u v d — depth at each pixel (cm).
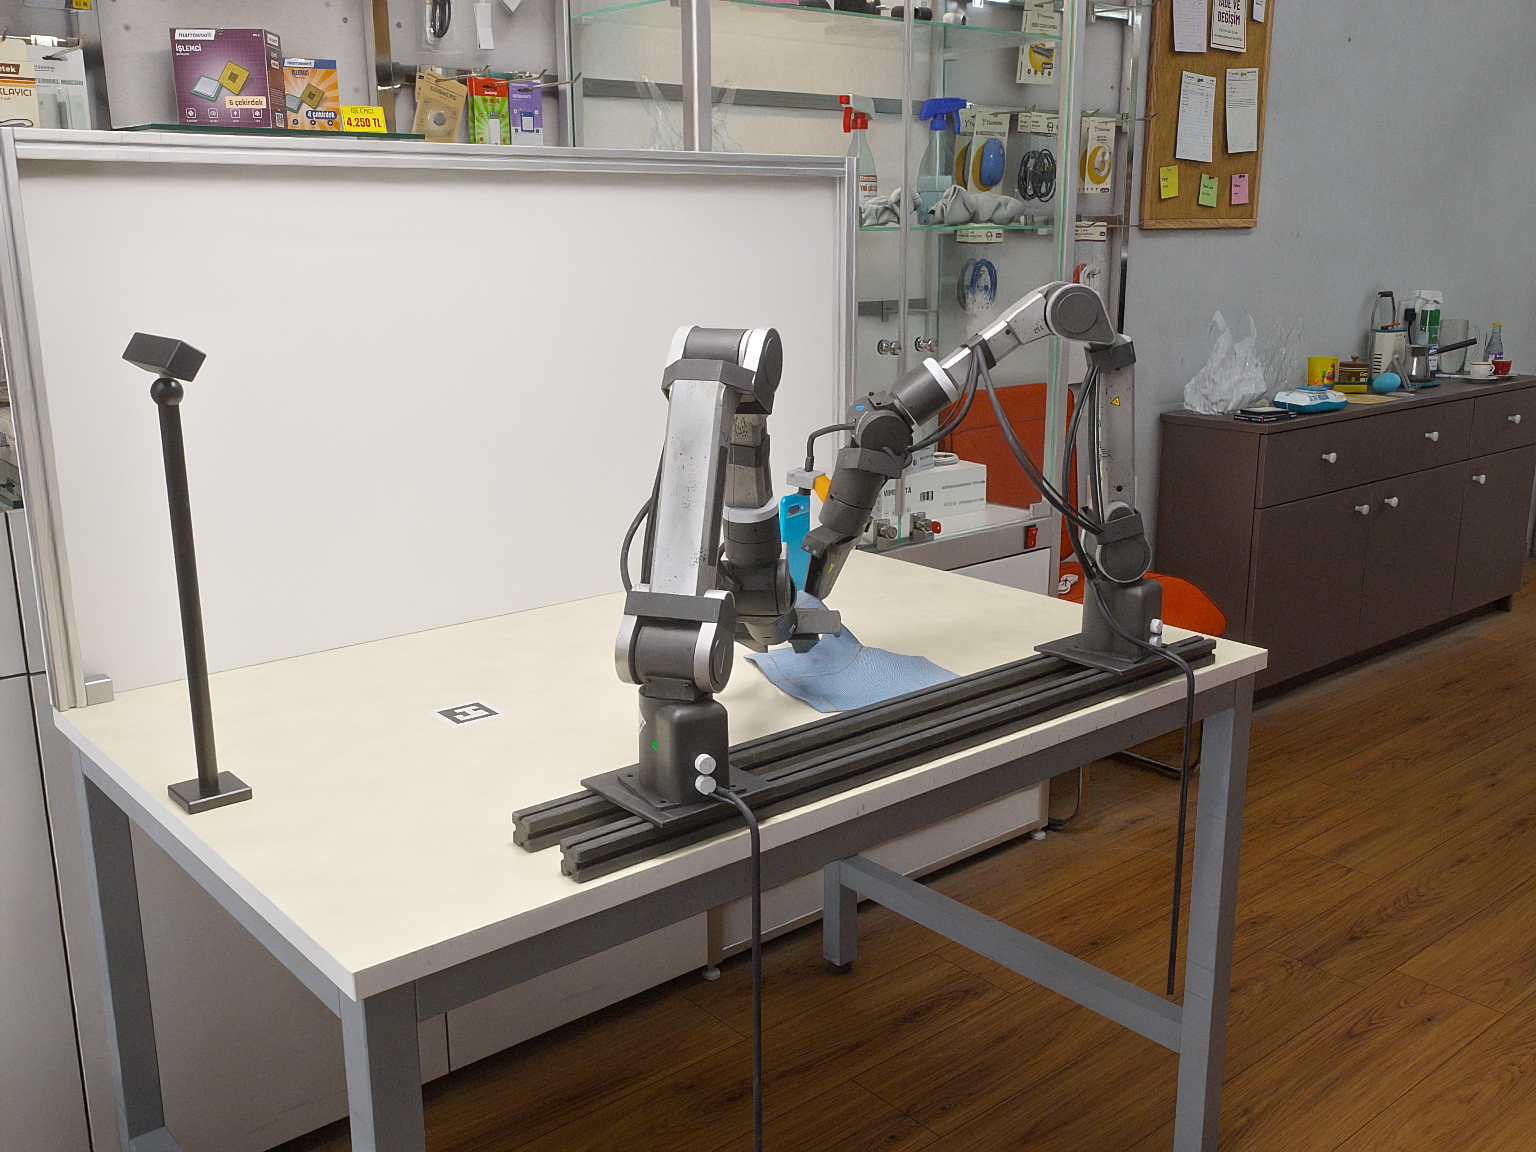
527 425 198.2
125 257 160.9
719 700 165.2
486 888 119.1
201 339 167.8
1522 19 476.4
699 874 126.7
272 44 202.9
